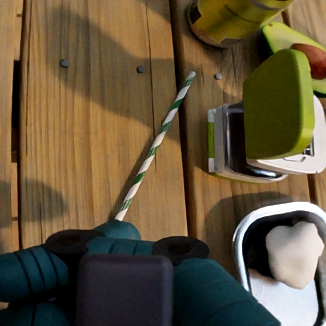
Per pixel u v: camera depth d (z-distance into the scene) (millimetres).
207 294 179
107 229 298
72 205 359
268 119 304
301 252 384
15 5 375
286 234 395
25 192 347
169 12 434
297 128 271
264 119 309
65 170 363
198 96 425
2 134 349
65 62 379
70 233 227
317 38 506
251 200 424
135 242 220
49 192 354
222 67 443
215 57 442
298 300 417
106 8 408
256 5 353
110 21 406
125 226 305
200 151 414
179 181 399
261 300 402
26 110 360
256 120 320
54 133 366
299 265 383
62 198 357
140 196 383
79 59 387
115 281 81
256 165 354
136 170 386
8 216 338
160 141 394
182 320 183
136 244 219
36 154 356
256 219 397
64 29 387
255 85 325
